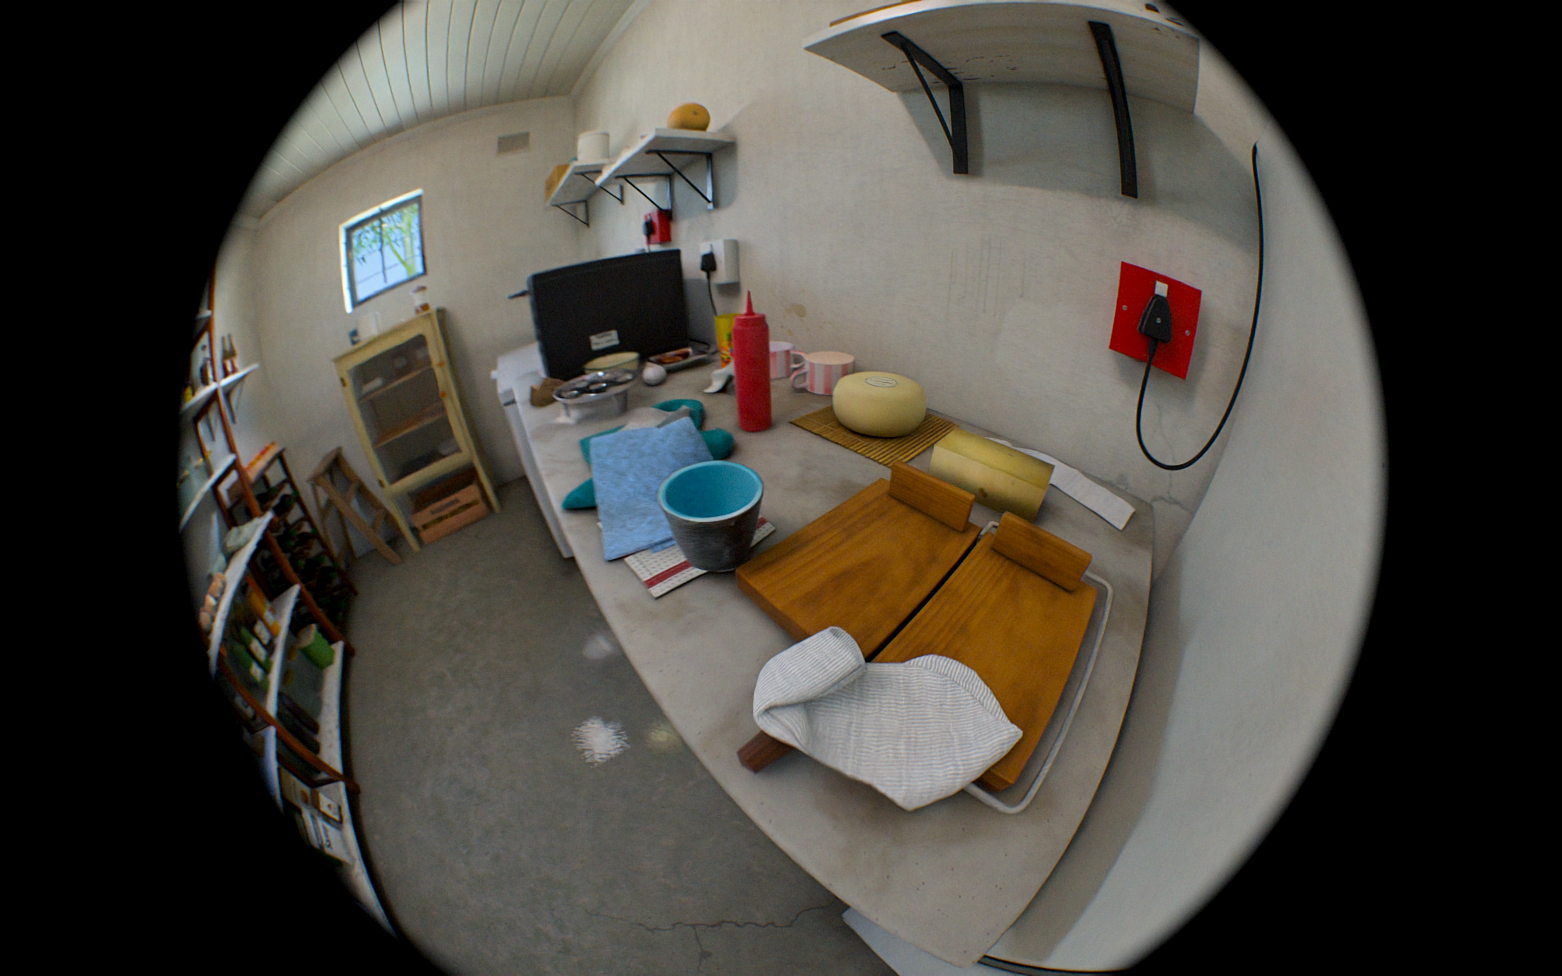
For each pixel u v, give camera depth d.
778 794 0.169
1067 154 0.278
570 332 0.793
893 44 0.237
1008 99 0.284
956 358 0.571
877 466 0.476
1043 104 0.252
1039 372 0.469
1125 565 0.289
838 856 0.132
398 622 1.076
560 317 0.759
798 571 0.299
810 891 0.518
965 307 0.520
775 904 0.485
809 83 0.485
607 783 0.758
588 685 1.041
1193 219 0.181
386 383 1.197
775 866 0.586
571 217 1.751
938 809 0.149
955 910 0.086
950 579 0.281
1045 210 0.351
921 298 0.573
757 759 0.168
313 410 0.933
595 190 1.391
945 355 0.585
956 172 0.408
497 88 0.804
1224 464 0.235
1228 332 0.206
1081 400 0.430
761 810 0.160
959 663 0.213
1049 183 0.324
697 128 0.634
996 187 0.386
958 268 0.499
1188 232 0.198
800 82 0.496
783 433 0.562
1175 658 0.199
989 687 0.196
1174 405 0.311
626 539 0.357
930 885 0.106
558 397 0.611
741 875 0.561
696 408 0.595
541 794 0.673
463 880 0.289
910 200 0.499
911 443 0.521
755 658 0.256
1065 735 0.153
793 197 0.668
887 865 0.123
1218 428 0.232
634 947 0.310
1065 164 0.289
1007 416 0.538
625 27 0.697
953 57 0.240
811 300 0.761
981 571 0.284
